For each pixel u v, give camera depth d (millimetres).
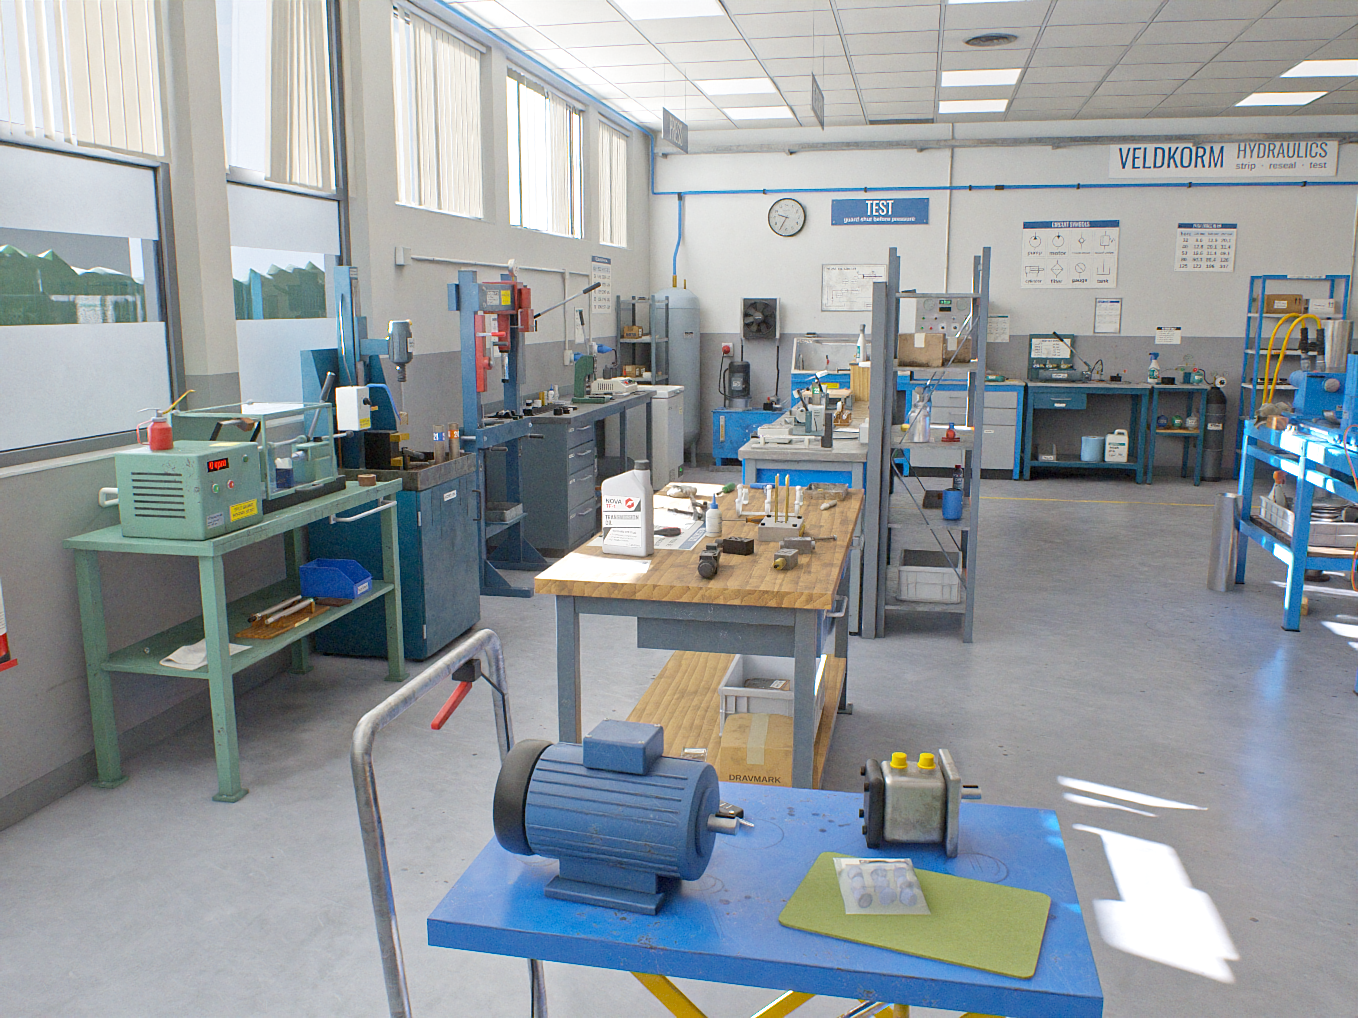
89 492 3611
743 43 7068
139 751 3892
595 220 9099
